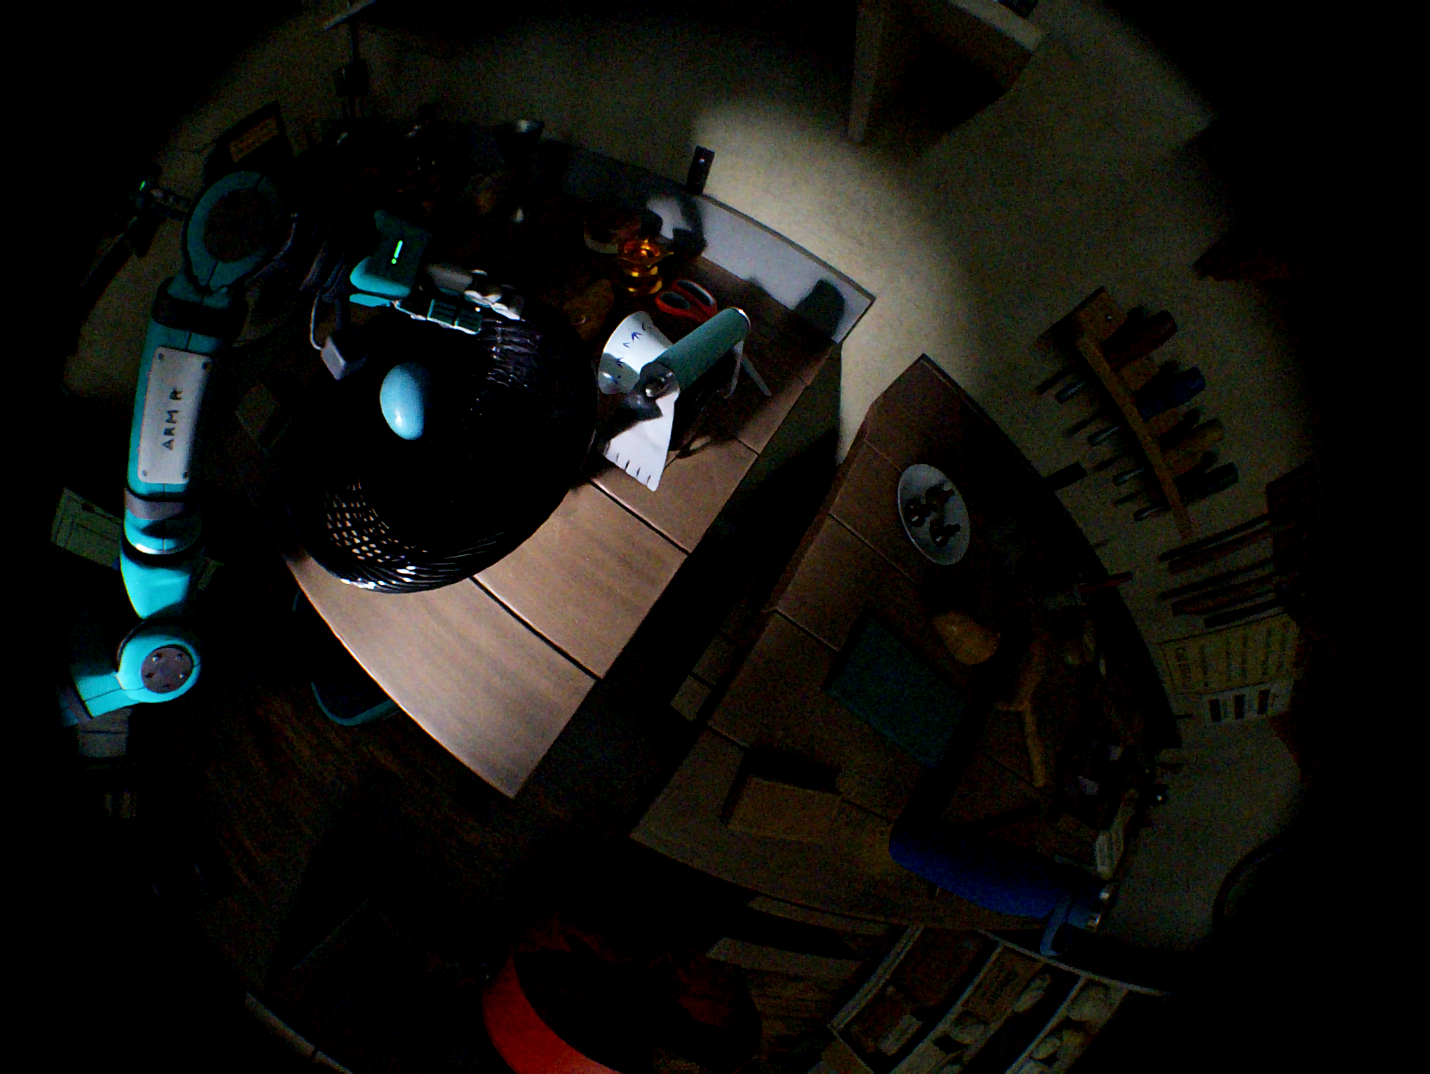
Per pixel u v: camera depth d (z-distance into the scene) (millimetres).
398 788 798
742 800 278
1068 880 122
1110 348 248
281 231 80
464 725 252
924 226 311
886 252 366
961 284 339
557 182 472
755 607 1080
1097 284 220
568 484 260
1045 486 441
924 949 803
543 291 404
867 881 294
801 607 379
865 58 127
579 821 929
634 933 740
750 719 331
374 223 127
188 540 100
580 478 343
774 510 996
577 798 954
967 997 455
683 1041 349
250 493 236
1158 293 165
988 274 307
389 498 283
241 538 823
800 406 666
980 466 497
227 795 466
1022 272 277
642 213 471
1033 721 377
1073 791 342
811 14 148
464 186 421
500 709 265
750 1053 293
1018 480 465
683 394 400
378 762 805
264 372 271
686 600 1239
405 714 890
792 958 245
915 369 453
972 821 343
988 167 211
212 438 616
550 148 413
